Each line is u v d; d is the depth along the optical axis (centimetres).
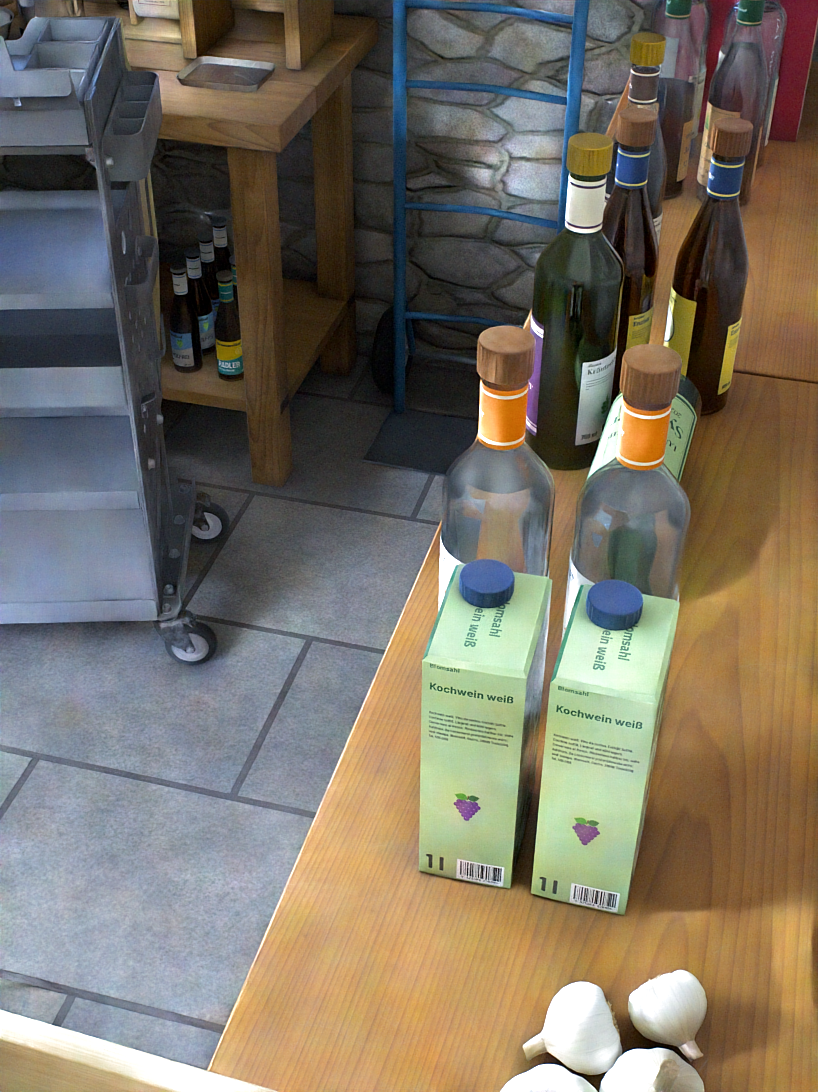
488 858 87.3
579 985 78.5
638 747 78.3
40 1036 40.1
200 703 244.3
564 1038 76.7
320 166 299.9
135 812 224.8
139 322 228.4
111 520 230.5
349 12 289.2
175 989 199.0
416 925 86.8
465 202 307.5
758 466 126.2
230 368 288.1
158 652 254.6
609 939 86.1
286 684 248.2
